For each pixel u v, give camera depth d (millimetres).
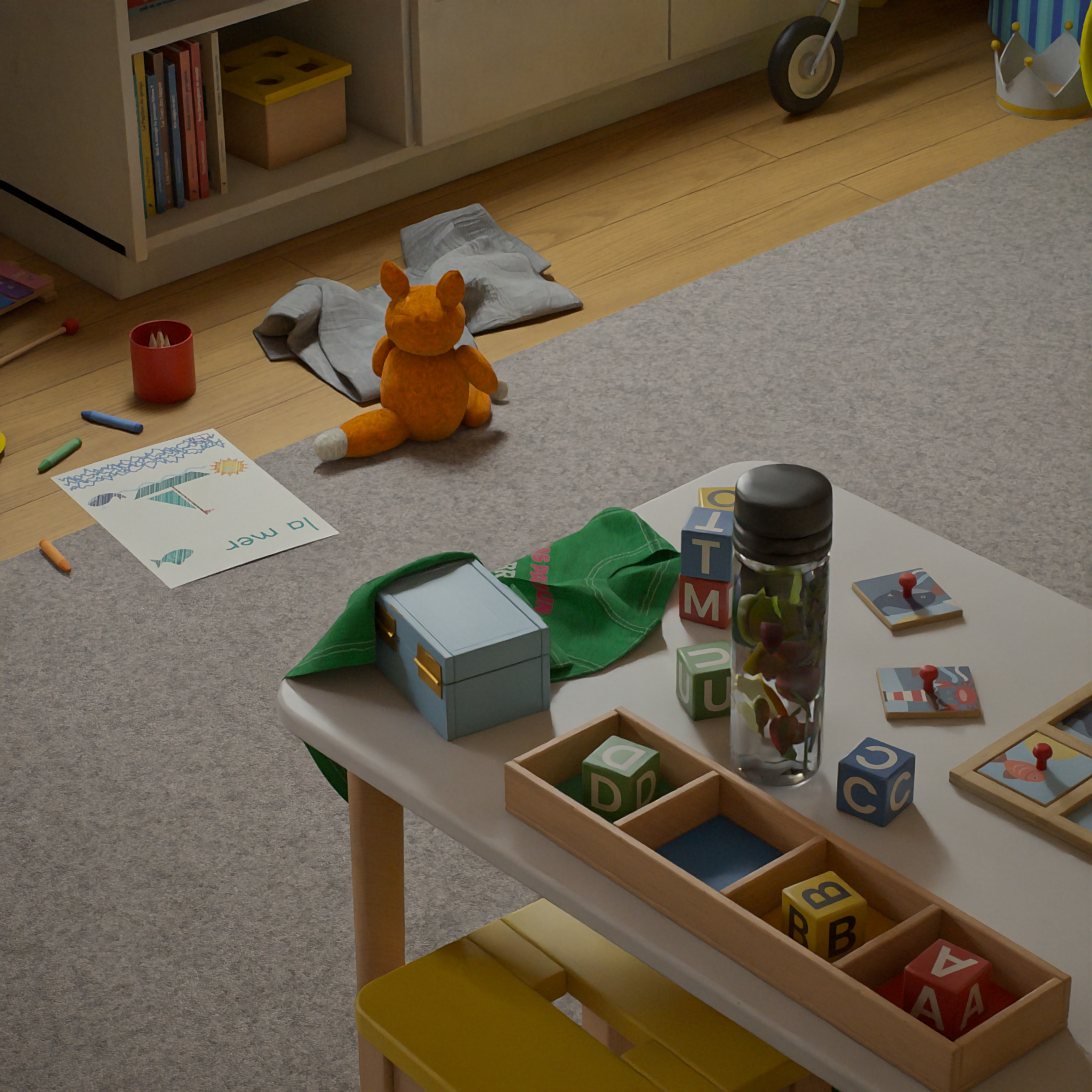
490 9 4153
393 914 2408
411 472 3602
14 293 3948
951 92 4563
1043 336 3882
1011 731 2248
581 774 2213
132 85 3808
